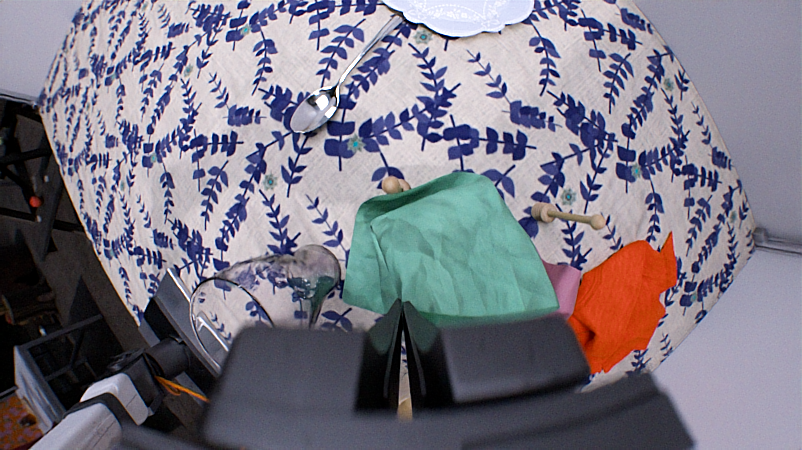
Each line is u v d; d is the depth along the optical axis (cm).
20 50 23.2
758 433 11.3
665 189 24.0
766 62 12.1
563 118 24.5
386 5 24.5
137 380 20.0
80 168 32.0
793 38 9.1
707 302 24.9
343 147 27.1
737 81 15.9
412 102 25.9
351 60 25.8
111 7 27.1
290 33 25.8
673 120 22.7
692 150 22.8
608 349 24.5
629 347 26.4
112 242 32.8
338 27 25.3
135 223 31.5
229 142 28.2
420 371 5.5
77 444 9.4
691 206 23.7
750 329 18.0
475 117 25.5
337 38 25.5
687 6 15.7
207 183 29.1
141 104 28.8
